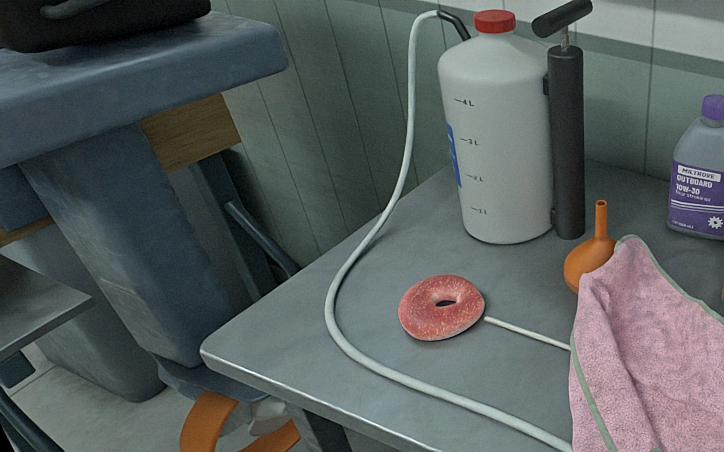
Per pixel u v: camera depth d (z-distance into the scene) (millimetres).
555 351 574
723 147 678
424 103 997
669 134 847
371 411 500
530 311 619
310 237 1363
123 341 1147
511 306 623
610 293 626
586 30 807
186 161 952
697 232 753
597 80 844
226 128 1002
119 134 710
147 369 1205
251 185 1334
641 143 874
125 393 1196
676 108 820
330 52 1015
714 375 521
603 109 867
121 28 583
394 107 1029
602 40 806
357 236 703
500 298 632
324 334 569
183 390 960
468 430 492
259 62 693
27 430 773
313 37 1010
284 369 531
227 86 664
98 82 549
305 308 596
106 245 744
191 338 860
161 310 814
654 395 530
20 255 989
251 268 1160
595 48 817
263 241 1100
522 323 603
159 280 796
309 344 557
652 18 762
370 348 558
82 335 1096
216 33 658
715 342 544
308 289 620
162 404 1220
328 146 1157
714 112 663
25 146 508
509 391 529
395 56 964
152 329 844
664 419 511
